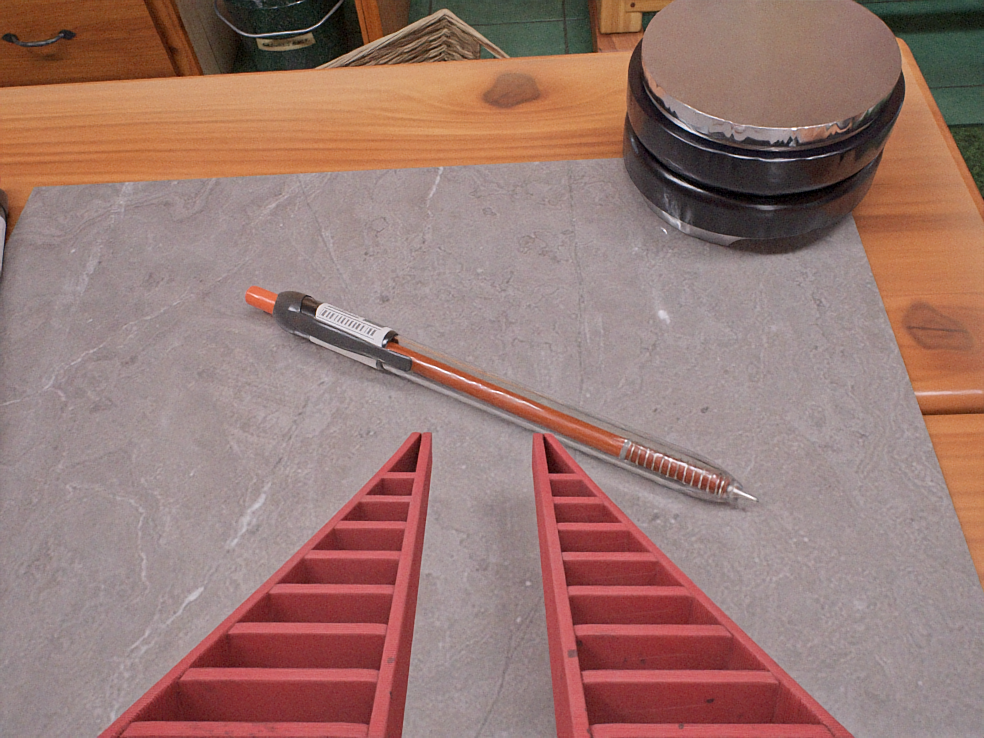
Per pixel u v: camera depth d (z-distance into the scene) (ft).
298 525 0.633
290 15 5.140
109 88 0.993
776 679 0.336
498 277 0.768
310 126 0.924
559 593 0.389
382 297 0.763
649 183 0.763
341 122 0.924
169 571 0.619
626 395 0.682
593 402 0.680
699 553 0.599
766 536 0.603
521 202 0.824
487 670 0.560
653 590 0.393
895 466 0.628
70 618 0.602
